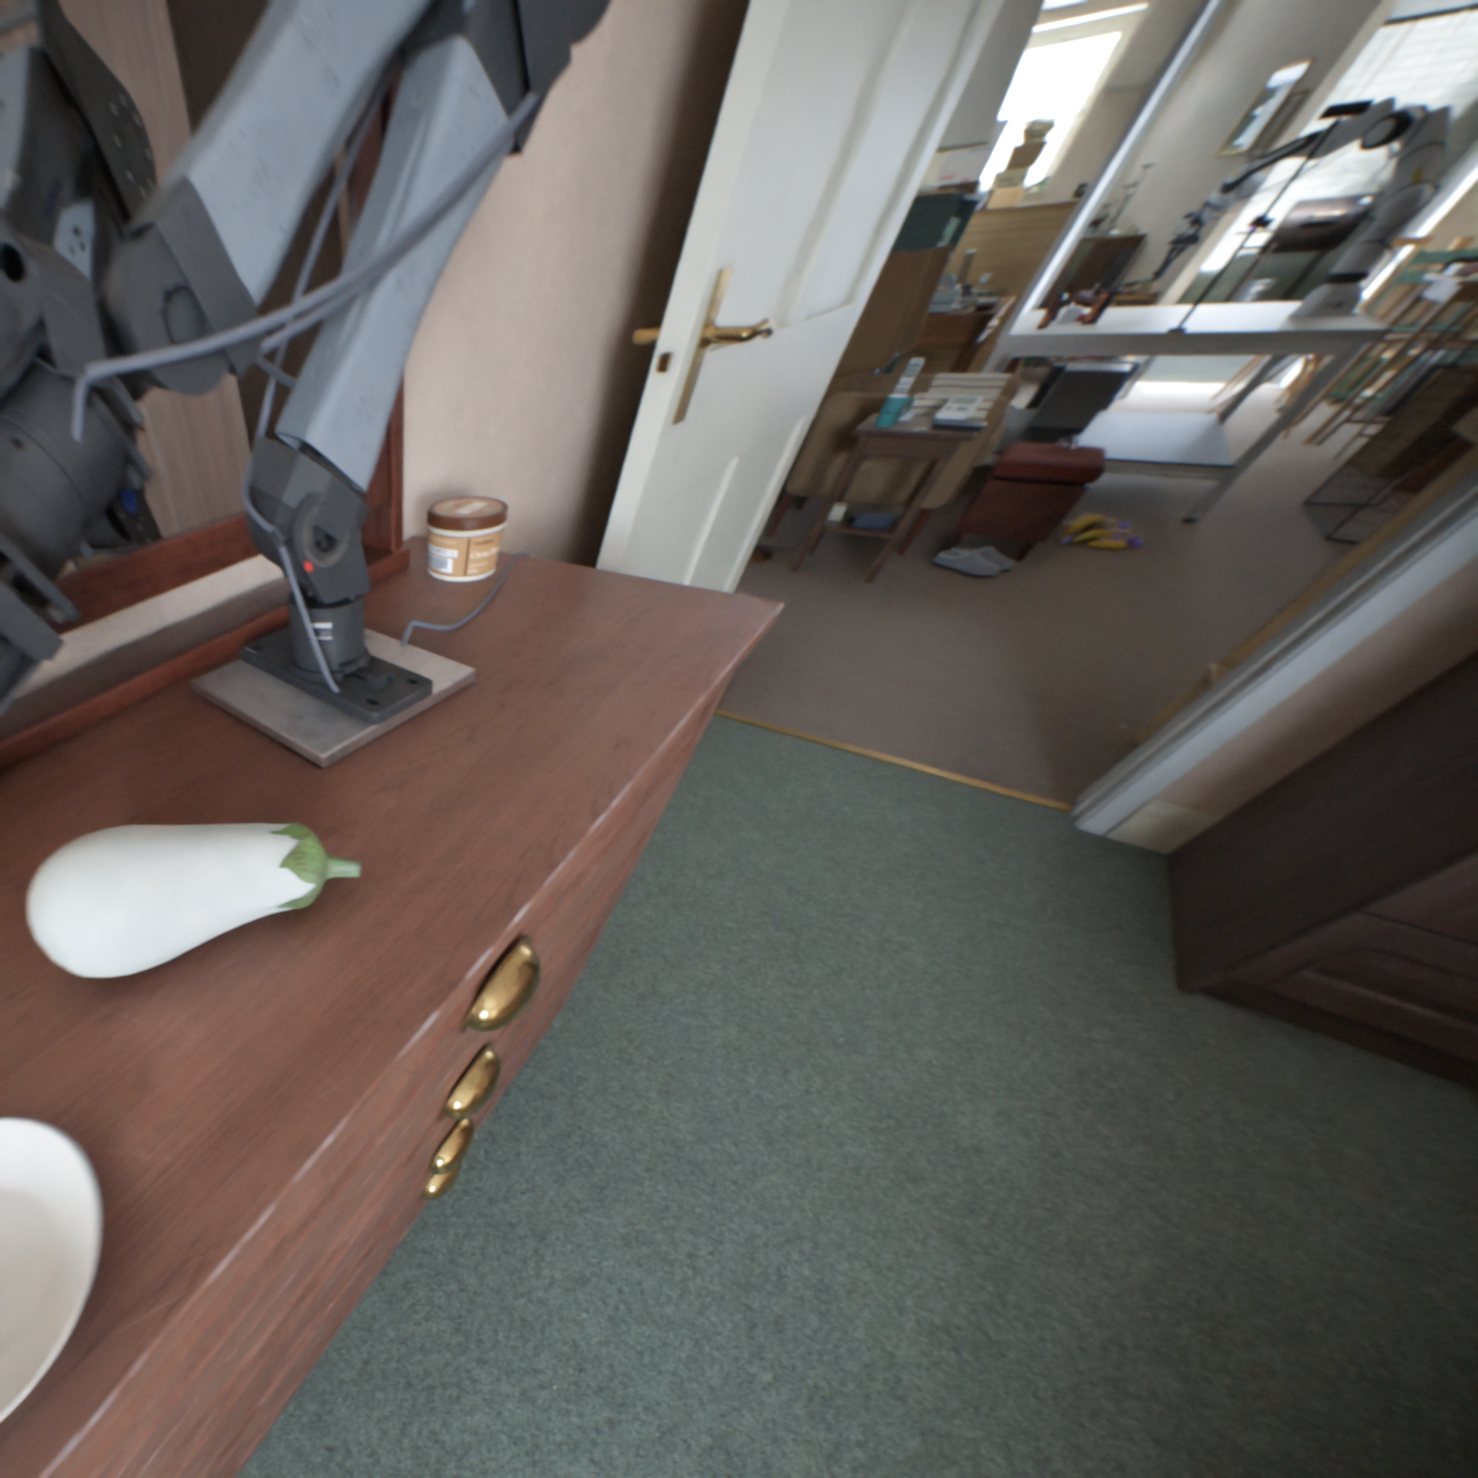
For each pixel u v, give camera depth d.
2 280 0.251
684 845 1.566
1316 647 1.136
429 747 0.428
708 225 0.664
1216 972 1.132
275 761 0.428
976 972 1.245
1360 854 1.011
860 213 0.997
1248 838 1.243
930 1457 0.759
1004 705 1.923
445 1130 0.631
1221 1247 0.892
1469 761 0.939
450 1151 0.678
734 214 0.665
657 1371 0.834
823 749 1.820
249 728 0.462
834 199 0.873
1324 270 6.605
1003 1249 0.907
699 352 0.761
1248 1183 0.947
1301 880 1.081
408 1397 0.832
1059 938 1.291
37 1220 0.215
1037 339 2.886
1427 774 0.987
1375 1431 0.750
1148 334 2.689
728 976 1.277
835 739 1.852
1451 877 0.884
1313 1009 1.092
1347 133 2.490
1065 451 2.584
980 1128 1.031
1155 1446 0.753
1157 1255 0.890
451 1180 0.785
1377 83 5.928
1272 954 1.056
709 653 0.499
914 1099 1.072
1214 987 1.164
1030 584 2.543
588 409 0.995
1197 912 1.253
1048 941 1.287
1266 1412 0.768
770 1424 0.790
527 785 0.389
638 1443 0.785
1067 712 1.873
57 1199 0.216
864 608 2.484
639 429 0.814
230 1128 0.242
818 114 0.722
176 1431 0.332
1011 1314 0.853
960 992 1.215
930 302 2.719
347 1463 0.790
